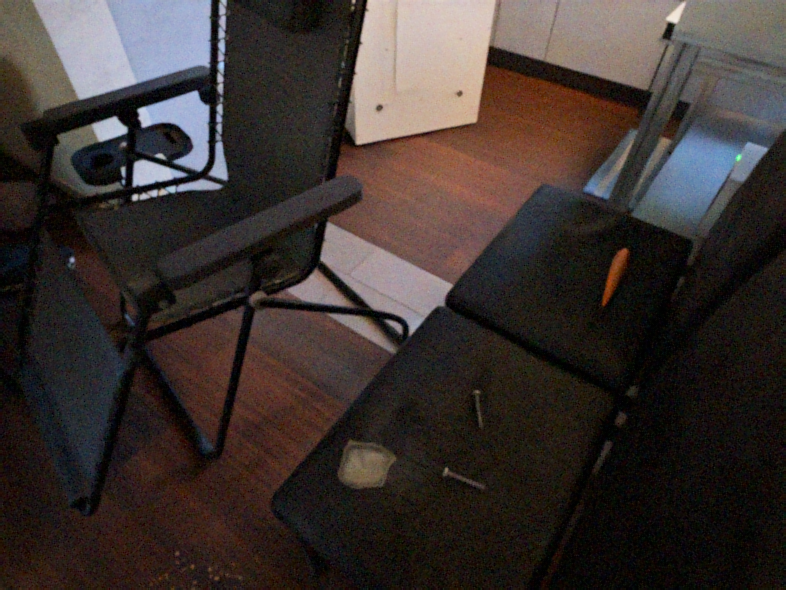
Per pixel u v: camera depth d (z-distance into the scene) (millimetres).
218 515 1172
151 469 1243
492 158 2173
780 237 595
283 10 868
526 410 833
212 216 1274
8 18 1344
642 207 1581
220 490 1211
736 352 474
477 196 1993
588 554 526
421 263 1738
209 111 1281
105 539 1134
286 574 1092
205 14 1618
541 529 714
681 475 420
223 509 1181
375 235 1831
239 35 1127
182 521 1162
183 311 1008
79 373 1137
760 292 513
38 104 1600
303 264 1206
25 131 1087
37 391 1295
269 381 1415
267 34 1061
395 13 1854
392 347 1499
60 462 1167
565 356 922
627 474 565
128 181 1305
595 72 2457
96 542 1130
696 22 972
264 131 1140
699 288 770
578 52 2446
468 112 2291
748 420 382
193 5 1571
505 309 982
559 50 2493
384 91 2065
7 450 1270
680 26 991
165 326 942
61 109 1123
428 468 771
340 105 904
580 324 958
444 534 705
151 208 1253
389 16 1854
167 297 814
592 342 929
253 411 1352
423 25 1920
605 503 587
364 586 677
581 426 816
